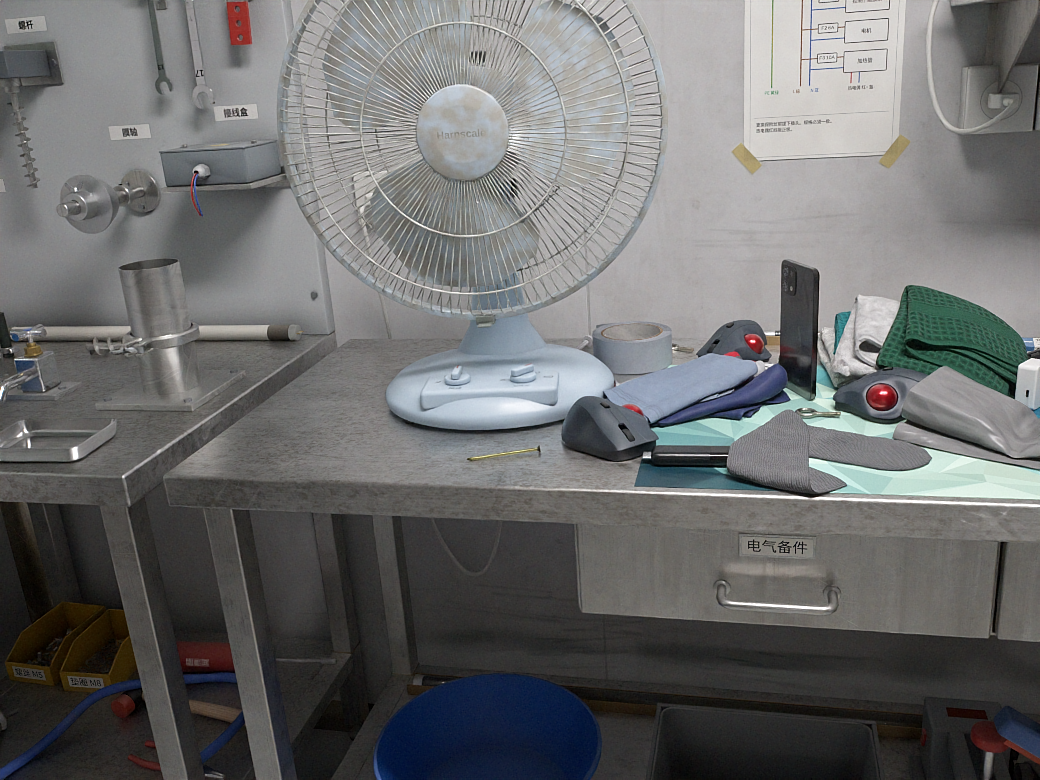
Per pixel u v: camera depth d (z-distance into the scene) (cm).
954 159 134.6
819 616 100.1
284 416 125.3
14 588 192.3
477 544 172.8
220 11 148.0
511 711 151.9
